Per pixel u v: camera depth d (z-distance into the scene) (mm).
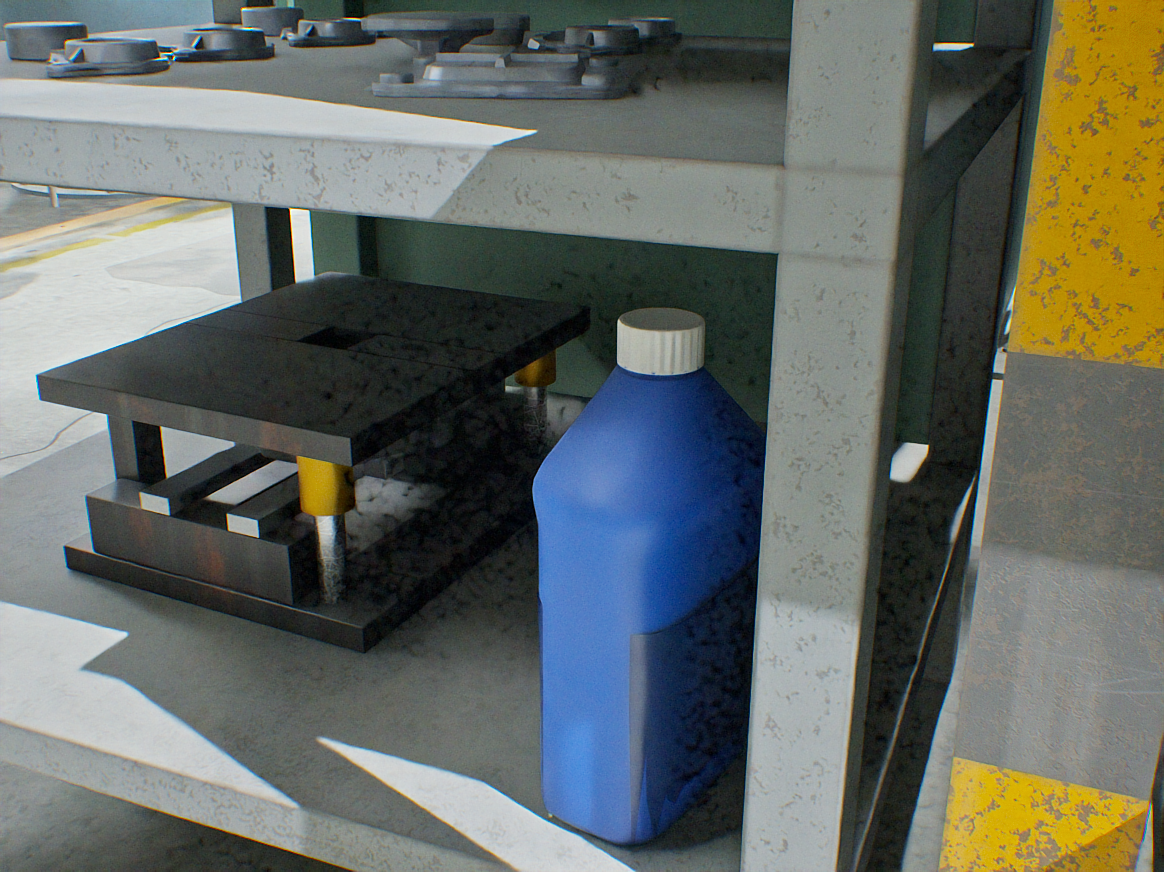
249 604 763
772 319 1168
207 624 765
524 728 664
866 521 442
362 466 828
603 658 540
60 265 2451
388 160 466
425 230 1278
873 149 398
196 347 835
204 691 696
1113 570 399
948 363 976
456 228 1264
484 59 636
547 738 577
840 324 421
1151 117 352
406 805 605
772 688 479
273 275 1198
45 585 810
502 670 718
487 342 849
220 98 582
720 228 426
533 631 758
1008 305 2204
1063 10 352
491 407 963
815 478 443
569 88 583
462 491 908
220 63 753
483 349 834
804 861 500
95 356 816
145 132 505
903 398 1113
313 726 665
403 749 647
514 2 1161
